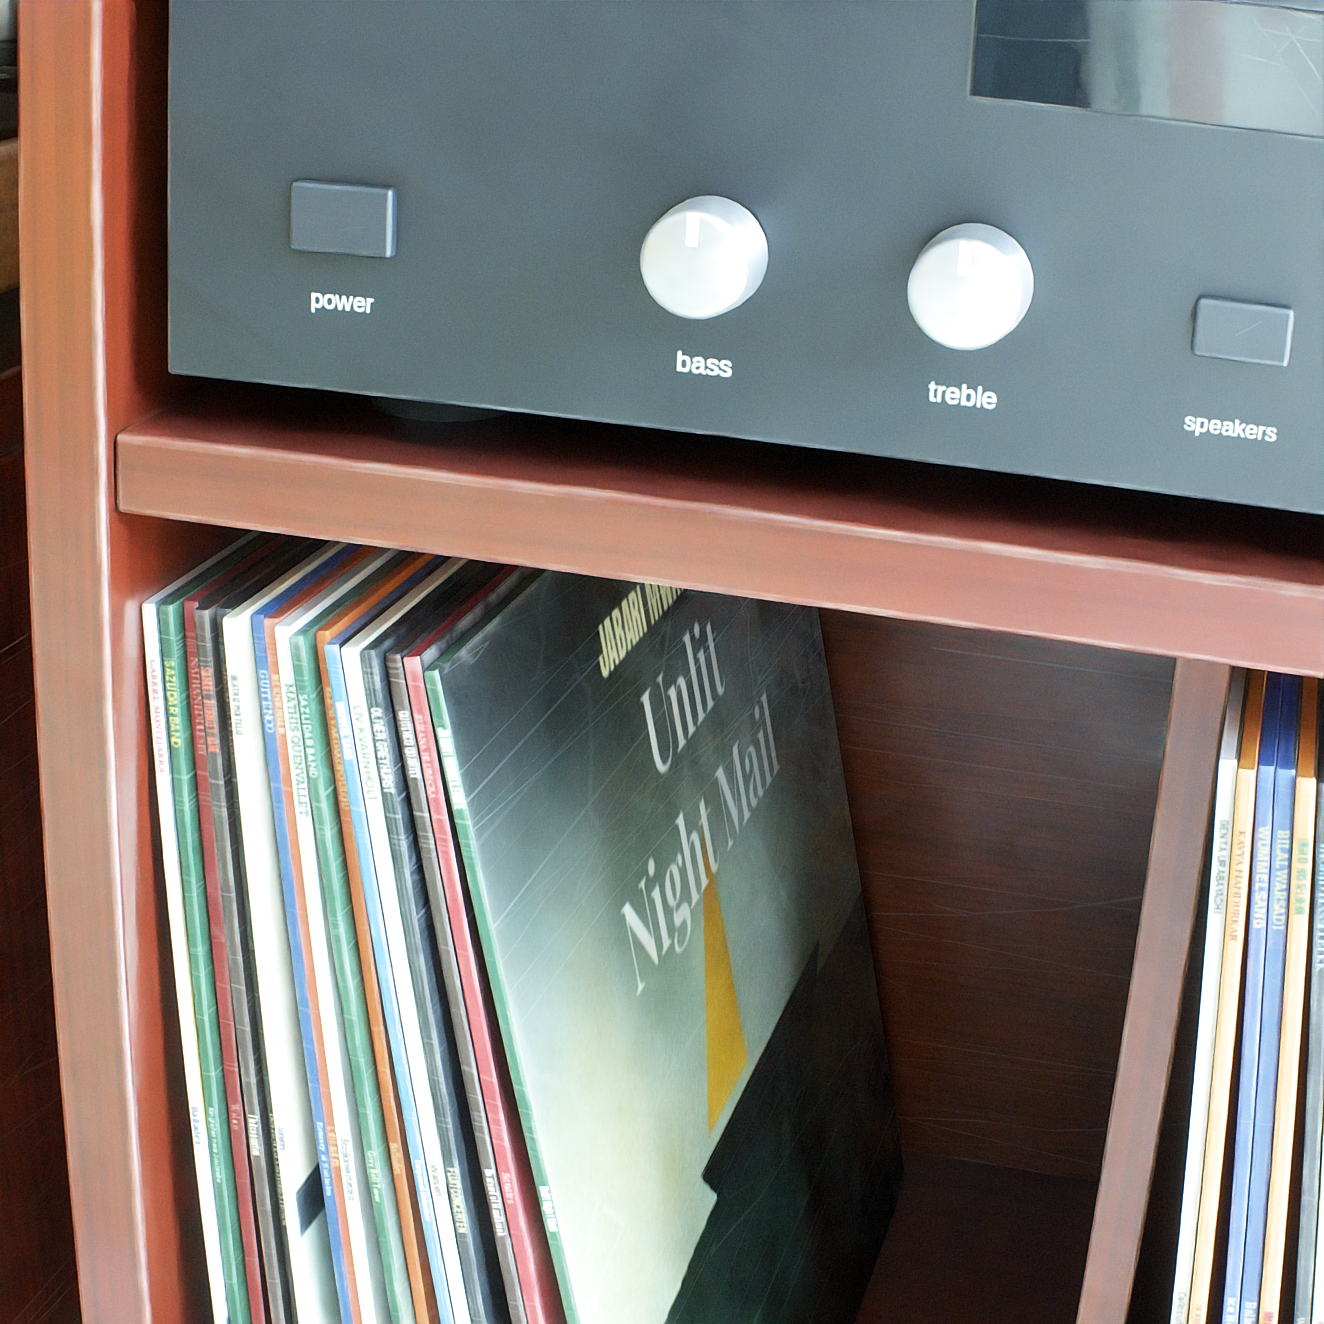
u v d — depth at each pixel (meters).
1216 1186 0.481
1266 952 0.466
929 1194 0.864
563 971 0.550
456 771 0.500
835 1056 0.783
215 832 0.520
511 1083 0.534
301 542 0.549
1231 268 0.414
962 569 0.440
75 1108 0.537
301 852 0.515
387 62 0.442
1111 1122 0.523
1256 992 0.469
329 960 0.524
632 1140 0.586
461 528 0.464
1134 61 0.405
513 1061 0.522
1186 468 0.428
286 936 0.534
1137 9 0.402
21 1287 0.655
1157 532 0.450
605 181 0.439
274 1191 0.554
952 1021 0.869
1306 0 0.394
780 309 0.439
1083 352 0.426
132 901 0.519
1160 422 0.427
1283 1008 0.466
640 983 0.601
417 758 0.502
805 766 0.772
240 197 0.459
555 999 0.543
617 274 0.445
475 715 0.511
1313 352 0.415
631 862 0.601
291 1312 0.567
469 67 0.438
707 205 0.425
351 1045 0.526
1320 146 0.402
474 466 0.466
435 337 0.459
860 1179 0.805
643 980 0.603
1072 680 0.812
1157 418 0.427
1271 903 0.462
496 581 0.544
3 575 0.597
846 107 0.422
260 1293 0.568
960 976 0.862
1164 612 0.432
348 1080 0.536
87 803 0.506
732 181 0.433
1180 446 0.427
